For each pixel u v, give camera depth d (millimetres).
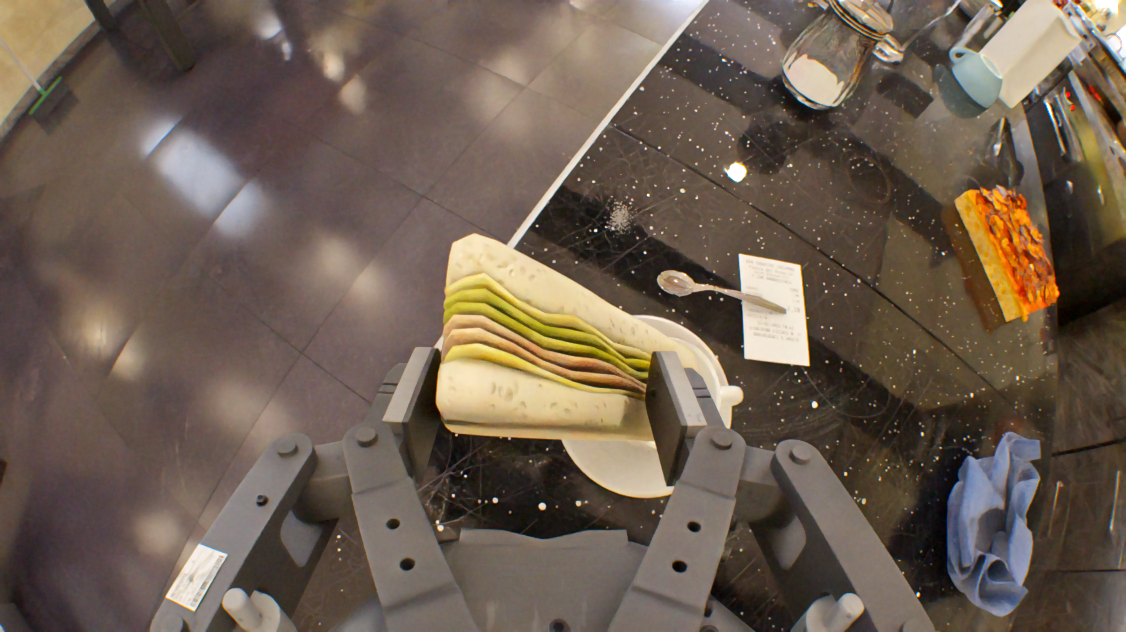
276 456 89
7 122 1220
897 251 370
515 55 1625
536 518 265
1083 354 955
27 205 1166
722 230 347
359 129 1434
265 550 71
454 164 1424
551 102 1558
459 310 92
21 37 1033
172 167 1309
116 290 1138
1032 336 371
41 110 1333
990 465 290
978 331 357
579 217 334
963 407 326
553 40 1680
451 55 1593
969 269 381
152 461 1001
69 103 1362
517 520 263
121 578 858
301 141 1395
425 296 1271
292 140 1393
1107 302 922
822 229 363
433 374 130
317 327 1203
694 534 72
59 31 1273
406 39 1605
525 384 101
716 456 96
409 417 106
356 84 1501
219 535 68
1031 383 349
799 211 365
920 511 291
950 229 395
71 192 1220
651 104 383
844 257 357
